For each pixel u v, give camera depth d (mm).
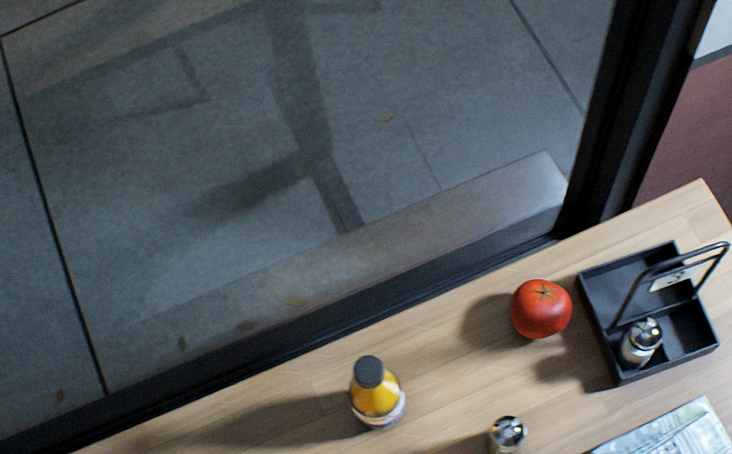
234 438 1005
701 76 1254
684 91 1275
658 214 1073
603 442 980
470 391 1010
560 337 1026
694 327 1017
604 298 1036
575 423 990
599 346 1020
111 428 1725
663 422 967
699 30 1145
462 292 1052
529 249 1811
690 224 1066
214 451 1001
